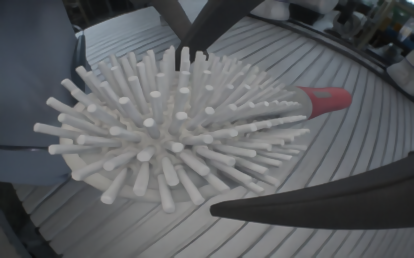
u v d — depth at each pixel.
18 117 0.087
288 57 0.469
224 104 0.058
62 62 0.144
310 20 1.257
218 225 0.234
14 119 0.085
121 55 0.459
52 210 0.224
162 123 0.052
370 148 0.307
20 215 0.787
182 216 0.251
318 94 0.098
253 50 0.477
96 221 0.225
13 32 0.055
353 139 0.319
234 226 0.233
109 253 0.195
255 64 0.455
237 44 0.493
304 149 0.059
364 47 1.301
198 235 0.234
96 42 0.518
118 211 0.249
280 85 0.078
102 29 0.587
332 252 0.193
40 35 0.093
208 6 0.050
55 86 0.117
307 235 0.218
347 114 0.357
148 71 0.052
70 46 0.181
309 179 0.284
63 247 0.187
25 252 0.174
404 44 0.884
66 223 0.215
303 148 0.059
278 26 0.612
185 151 0.051
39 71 0.091
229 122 0.063
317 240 0.211
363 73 0.469
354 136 0.324
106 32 0.568
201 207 0.250
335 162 0.291
